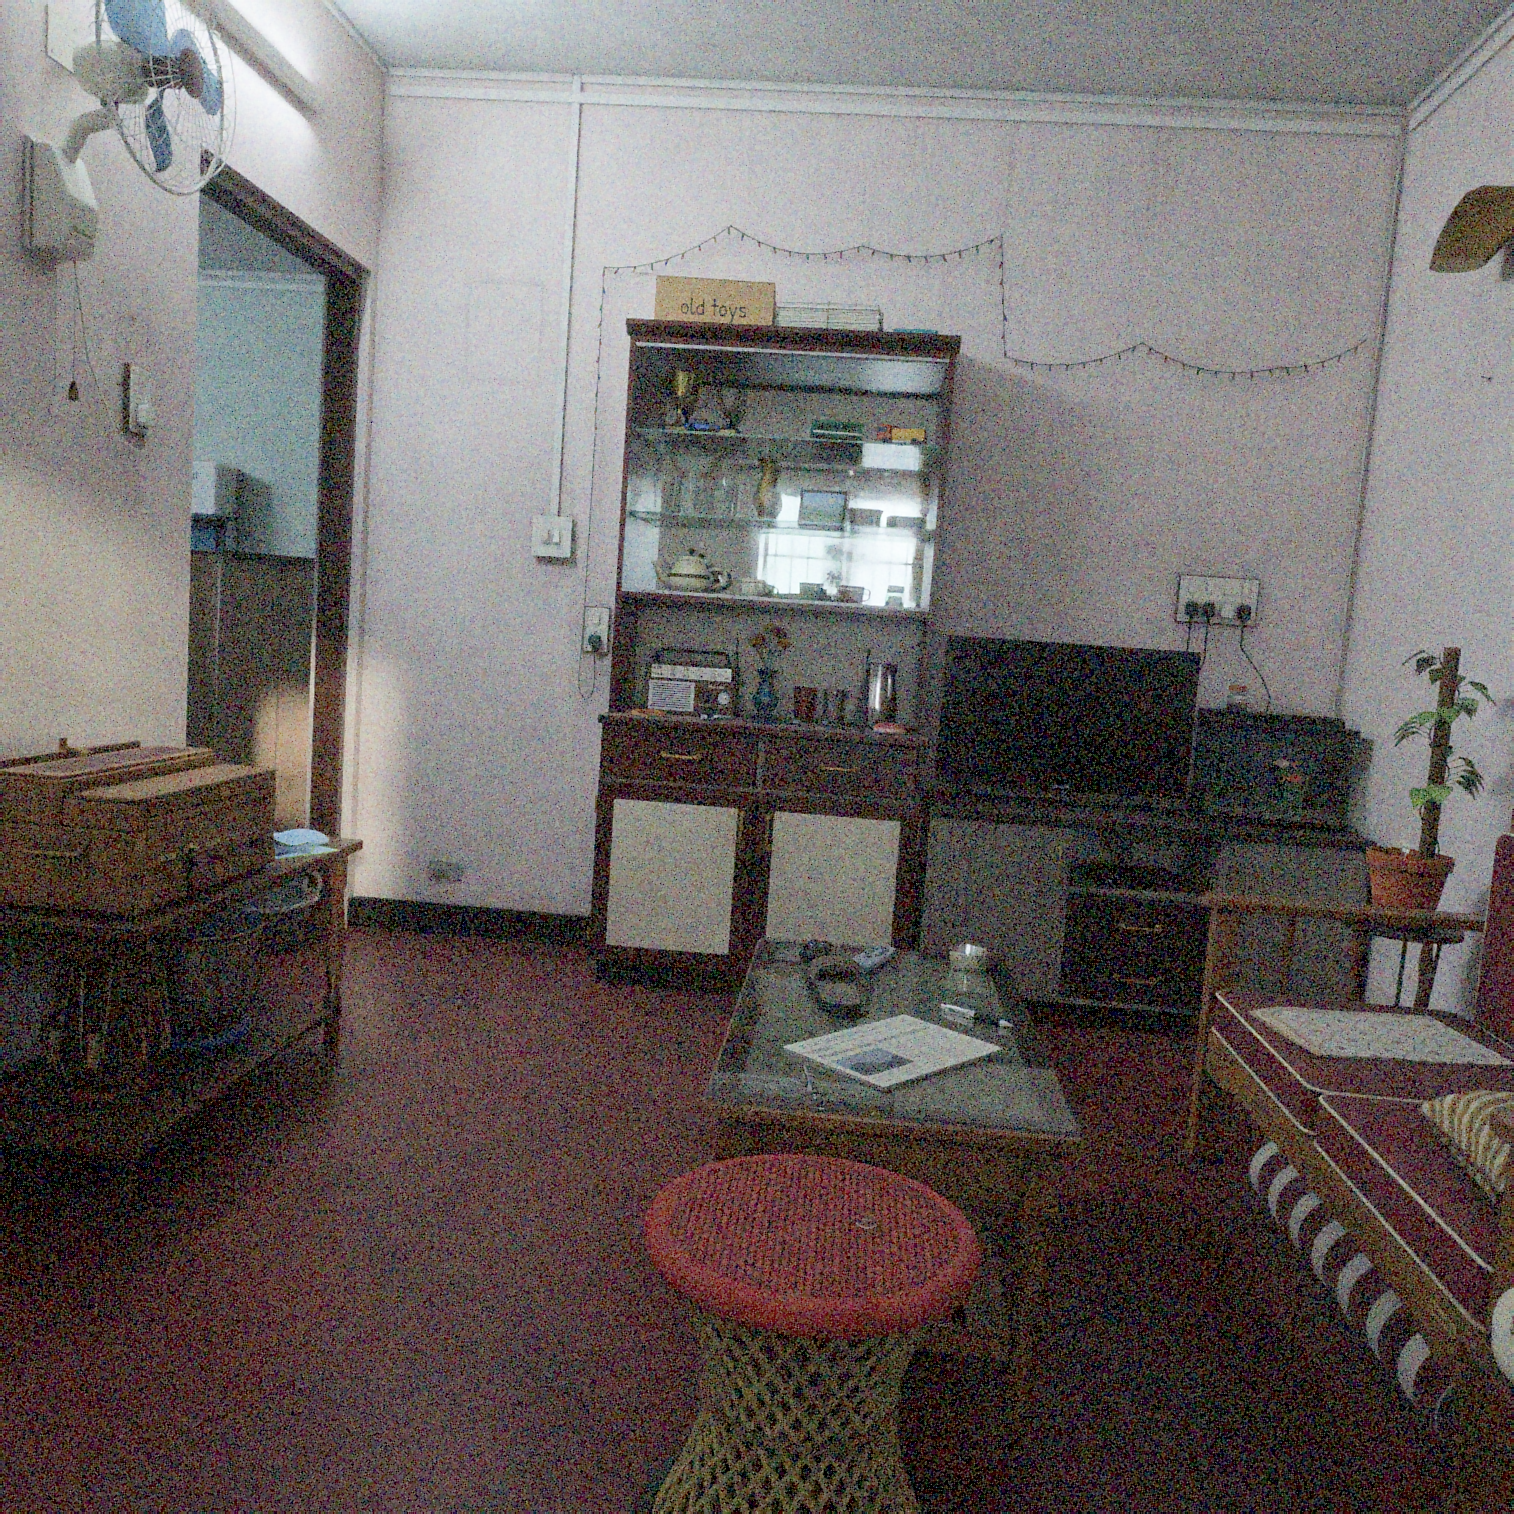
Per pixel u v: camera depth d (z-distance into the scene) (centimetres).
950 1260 135.0
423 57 375.4
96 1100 227.2
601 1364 178.5
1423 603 328.5
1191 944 347.1
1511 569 284.8
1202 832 343.2
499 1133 255.0
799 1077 176.3
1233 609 377.6
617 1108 272.3
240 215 324.9
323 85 344.0
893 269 377.8
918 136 373.7
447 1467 154.9
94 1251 199.2
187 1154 235.6
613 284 384.8
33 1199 214.4
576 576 394.1
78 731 258.0
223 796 231.2
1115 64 348.8
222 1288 191.2
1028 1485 159.2
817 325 357.0
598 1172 240.3
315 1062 286.8
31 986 249.2
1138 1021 364.4
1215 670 381.2
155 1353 173.8
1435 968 273.6
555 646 396.6
